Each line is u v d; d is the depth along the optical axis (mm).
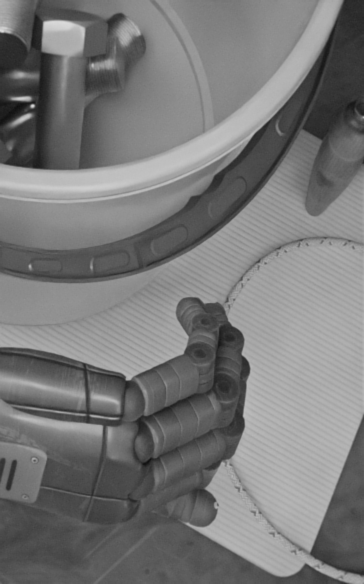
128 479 689
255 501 892
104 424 676
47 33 847
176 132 944
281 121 780
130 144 938
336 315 931
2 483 692
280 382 915
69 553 873
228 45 908
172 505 749
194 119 948
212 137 680
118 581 872
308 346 923
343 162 870
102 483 690
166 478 706
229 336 729
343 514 901
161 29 963
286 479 898
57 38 848
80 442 677
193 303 720
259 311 925
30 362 672
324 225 947
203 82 950
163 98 950
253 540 886
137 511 723
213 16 921
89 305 875
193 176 734
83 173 667
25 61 889
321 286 935
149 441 686
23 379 670
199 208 757
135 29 932
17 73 888
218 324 710
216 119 937
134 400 673
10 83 889
